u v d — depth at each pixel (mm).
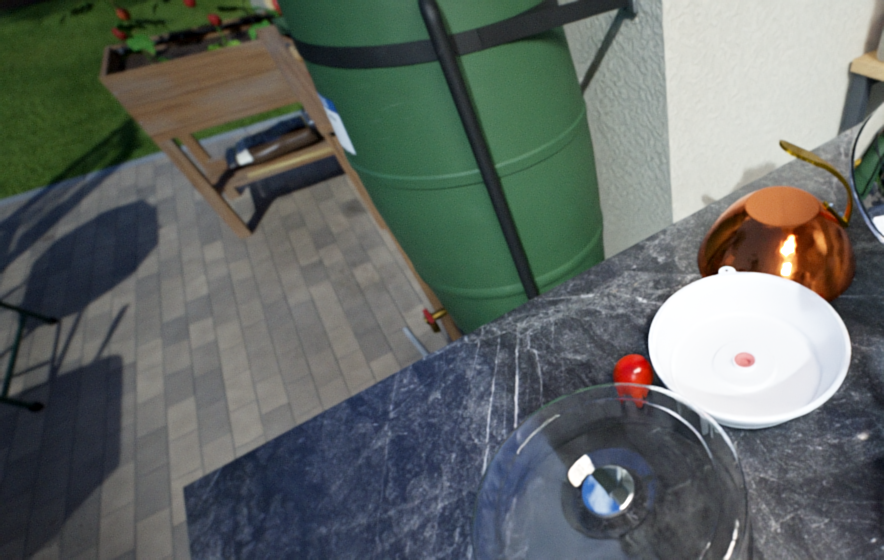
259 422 1746
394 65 792
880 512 540
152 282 2355
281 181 2956
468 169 927
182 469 1636
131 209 2851
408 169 918
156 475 1627
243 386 1866
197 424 1759
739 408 640
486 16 802
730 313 753
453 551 542
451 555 540
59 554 1466
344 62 797
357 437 652
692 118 1073
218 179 2507
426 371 722
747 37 1036
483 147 873
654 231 1341
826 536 527
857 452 590
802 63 1183
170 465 1650
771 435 613
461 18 782
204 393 1855
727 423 599
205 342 2045
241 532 574
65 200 2984
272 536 568
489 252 1069
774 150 1312
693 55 979
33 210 2926
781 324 734
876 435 603
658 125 1074
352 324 2058
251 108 2285
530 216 1046
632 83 1074
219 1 6448
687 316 728
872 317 735
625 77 1084
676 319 714
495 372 712
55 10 6791
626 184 1335
